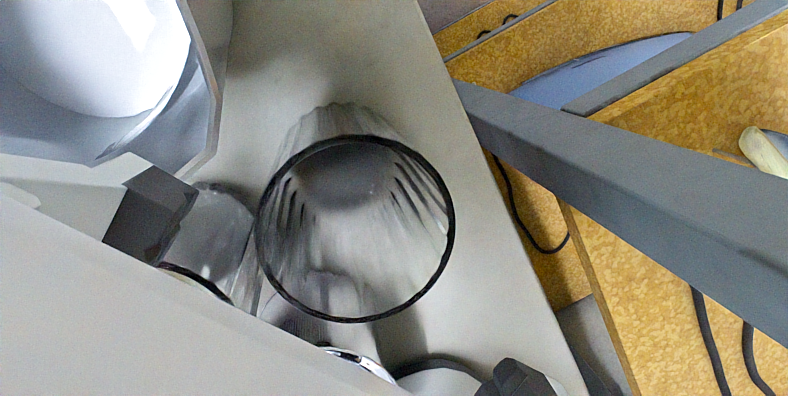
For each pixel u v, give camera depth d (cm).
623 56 60.5
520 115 32.2
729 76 25.7
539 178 29.1
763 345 32.7
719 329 31.7
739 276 14.5
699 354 32.2
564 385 31.6
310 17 22.0
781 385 34.3
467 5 108.3
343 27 22.3
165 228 7.9
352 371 5.1
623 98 27.0
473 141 25.0
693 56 27.1
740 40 26.1
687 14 64.8
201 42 9.9
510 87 65.0
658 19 64.5
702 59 26.4
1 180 5.8
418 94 23.8
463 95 44.2
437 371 27.5
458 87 47.8
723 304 16.2
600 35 64.2
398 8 22.4
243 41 22.0
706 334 30.9
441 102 24.1
